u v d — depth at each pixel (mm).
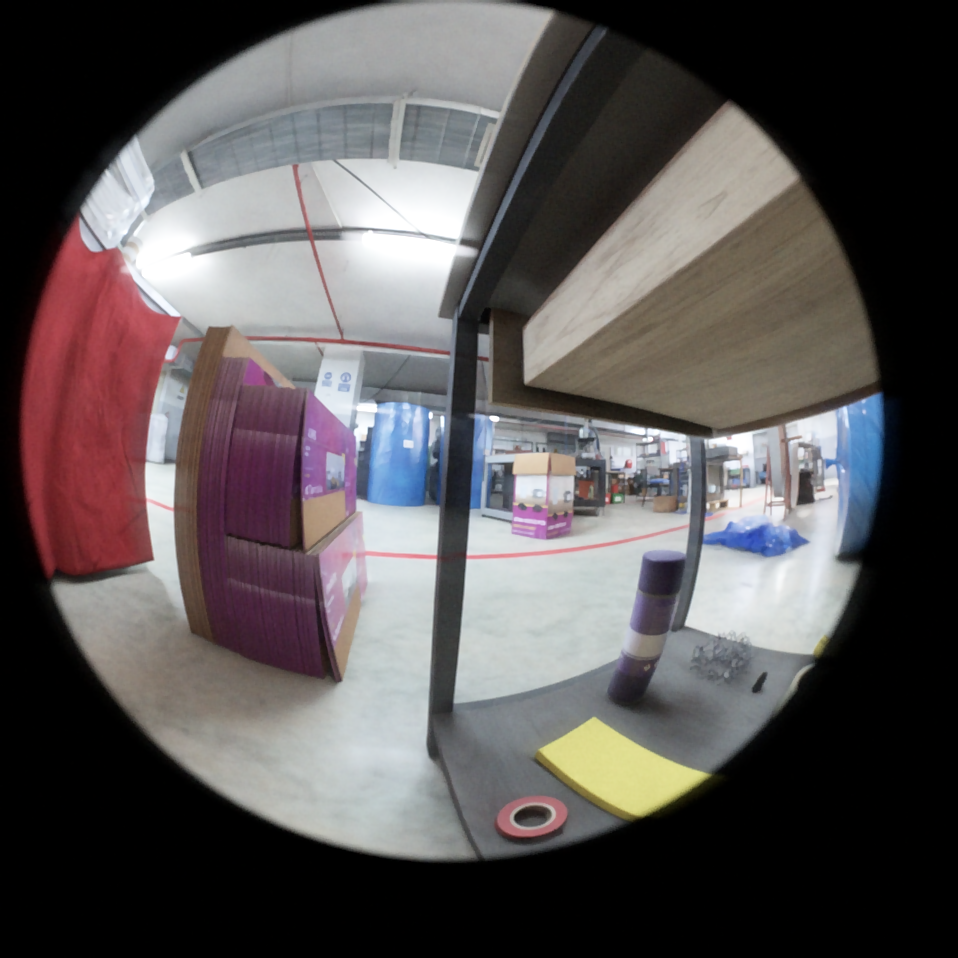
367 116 688
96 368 220
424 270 2600
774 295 54
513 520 2228
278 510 410
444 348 4456
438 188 1559
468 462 285
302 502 422
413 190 1576
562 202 157
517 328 286
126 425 392
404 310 3386
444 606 251
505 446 10701
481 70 482
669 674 194
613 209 148
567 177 131
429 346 4412
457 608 253
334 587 472
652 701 153
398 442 3968
